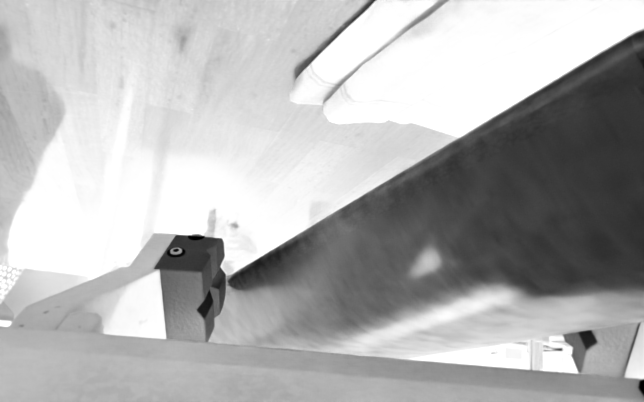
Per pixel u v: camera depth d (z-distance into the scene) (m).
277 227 0.525
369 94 0.235
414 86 0.234
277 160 0.359
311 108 0.285
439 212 0.080
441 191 0.079
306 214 0.473
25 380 0.078
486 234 0.076
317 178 0.385
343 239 0.099
